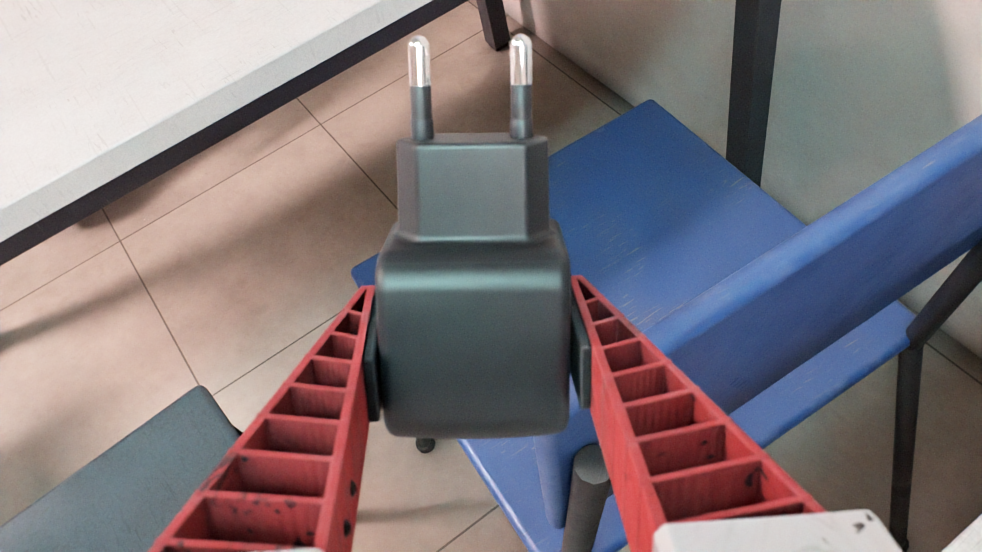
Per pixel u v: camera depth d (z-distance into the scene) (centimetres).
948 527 105.4
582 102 163.3
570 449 39.0
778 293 39.1
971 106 95.3
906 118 104.5
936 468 110.0
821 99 115.5
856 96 109.6
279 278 148.3
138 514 74.2
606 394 14.0
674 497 11.8
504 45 176.9
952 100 97.1
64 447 134.0
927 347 120.6
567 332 15.4
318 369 15.1
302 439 13.3
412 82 15.5
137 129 60.4
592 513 43.9
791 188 133.0
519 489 69.9
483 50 178.0
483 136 16.1
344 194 158.5
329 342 15.9
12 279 158.9
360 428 14.4
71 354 145.4
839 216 38.7
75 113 62.7
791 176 131.2
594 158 91.5
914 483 109.3
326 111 174.1
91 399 138.9
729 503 12.1
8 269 160.8
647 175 88.8
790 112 122.6
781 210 83.1
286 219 156.9
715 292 37.3
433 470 121.3
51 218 63.5
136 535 73.0
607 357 15.2
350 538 12.6
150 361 141.7
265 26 65.7
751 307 38.3
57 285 156.1
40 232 63.6
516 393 15.7
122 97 63.0
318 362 15.0
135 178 65.6
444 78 174.4
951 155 40.0
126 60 65.9
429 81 15.6
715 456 13.0
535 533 67.5
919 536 105.3
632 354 15.5
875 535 10.1
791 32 113.0
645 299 79.4
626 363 15.5
